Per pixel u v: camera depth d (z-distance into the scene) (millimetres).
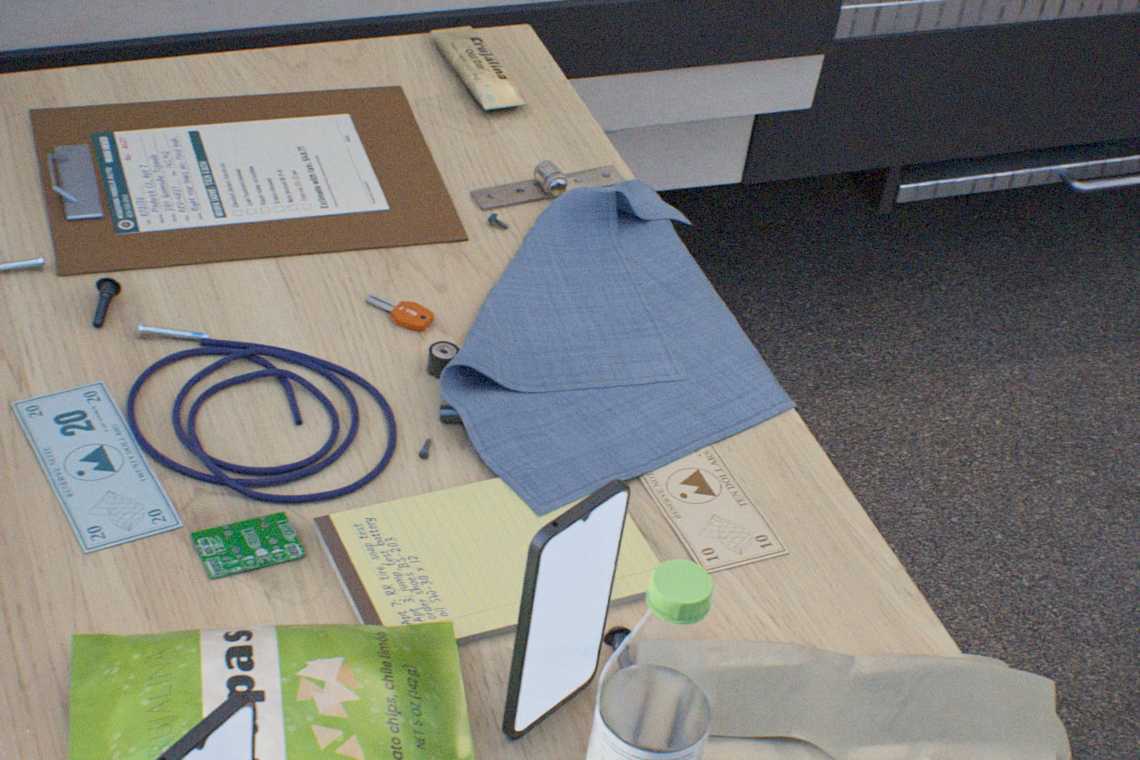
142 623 1204
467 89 1726
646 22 2252
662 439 1394
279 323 1445
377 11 2121
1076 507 2727
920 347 2965
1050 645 2513
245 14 2061
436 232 1551
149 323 1426
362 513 1293
